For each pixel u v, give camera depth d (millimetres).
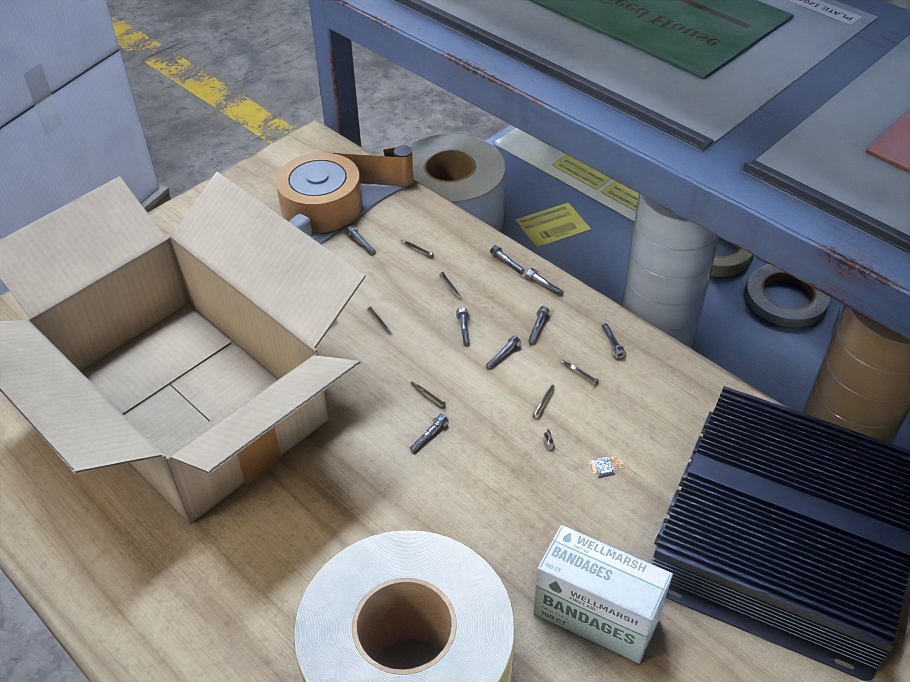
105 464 843
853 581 864
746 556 880
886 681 851
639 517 971
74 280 1047
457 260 1233
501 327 1152
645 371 1102
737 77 1148
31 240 1042
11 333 975
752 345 1424
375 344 1137
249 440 844
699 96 1121
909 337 924
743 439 972
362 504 987
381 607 826
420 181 1528
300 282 1008
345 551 829
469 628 780
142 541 960
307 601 798
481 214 1531
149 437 1044
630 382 1092
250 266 1040
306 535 963
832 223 968
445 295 1190
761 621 891
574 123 1095
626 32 1211
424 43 1213
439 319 1163
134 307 1117
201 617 903
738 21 1227
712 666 864
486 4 1274
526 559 941
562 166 1718
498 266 1224
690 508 916
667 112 1100
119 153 2292
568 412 1064
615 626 840
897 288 905
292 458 1027
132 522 975
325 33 1348
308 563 941
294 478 1009
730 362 1402
